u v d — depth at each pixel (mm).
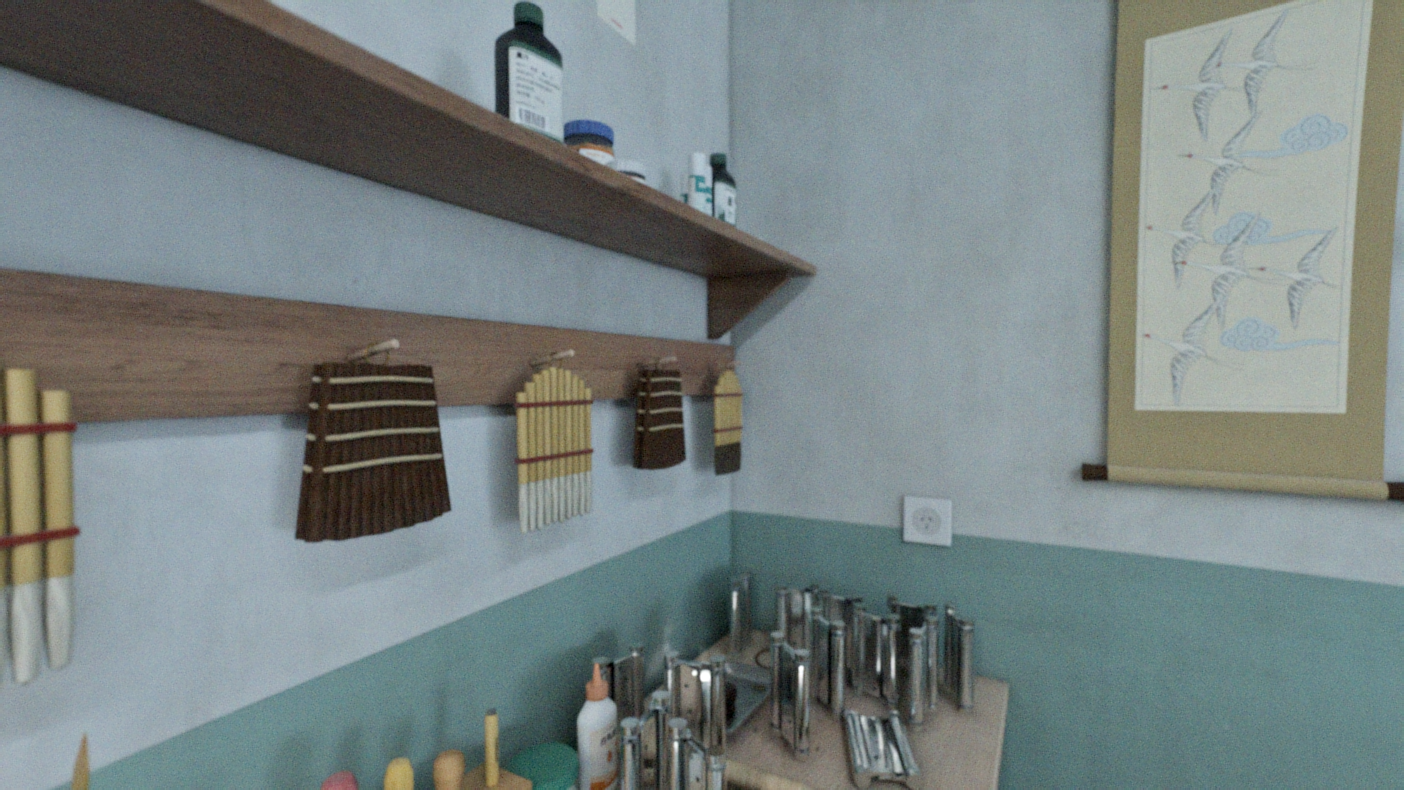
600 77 914
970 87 1054
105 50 380
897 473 1135
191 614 487
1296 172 847
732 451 1160
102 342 426
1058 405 1004
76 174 432
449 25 685
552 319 833
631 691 852
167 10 337
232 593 510
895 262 1125
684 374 1094
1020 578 1038
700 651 1196
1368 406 821
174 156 476
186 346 464
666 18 1067
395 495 554
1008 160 1029
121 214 450
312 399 507
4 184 406
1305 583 867
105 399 427
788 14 1210
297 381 531
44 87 421
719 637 1265
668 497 1092
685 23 1122
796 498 1233
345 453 514
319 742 571
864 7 1138
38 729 422
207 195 493
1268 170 860
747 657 1151
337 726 585
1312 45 839
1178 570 933
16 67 405
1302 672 872
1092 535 987
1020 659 1042
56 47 379
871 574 1162
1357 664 847
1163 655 946
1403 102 802
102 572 444
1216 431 894
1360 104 819
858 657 1004
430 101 444
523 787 617
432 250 669
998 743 875
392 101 436
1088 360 982
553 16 827
